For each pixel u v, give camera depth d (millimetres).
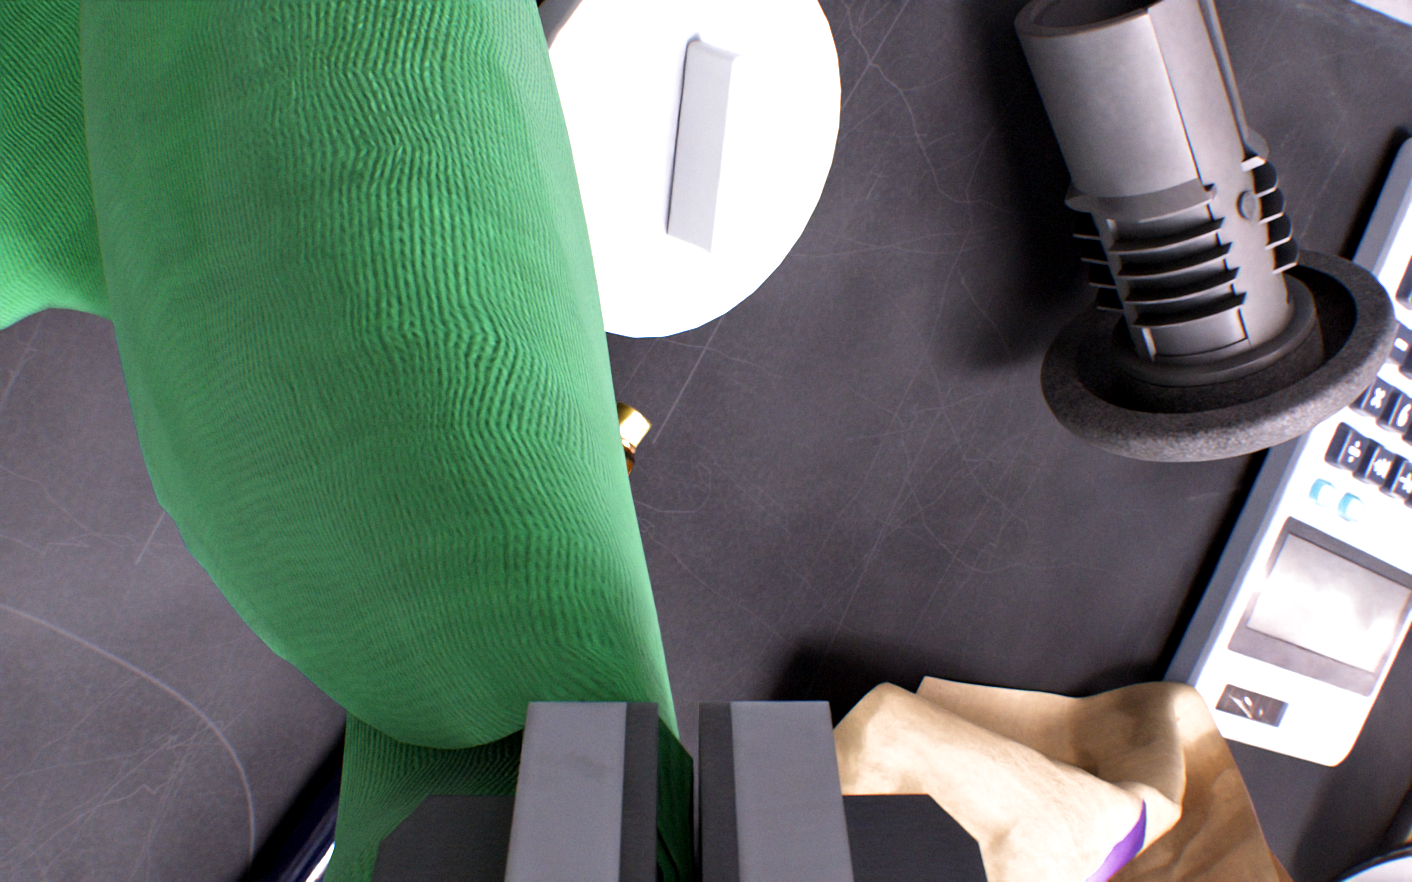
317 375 138
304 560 141
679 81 290
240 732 297
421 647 130
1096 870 359
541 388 132
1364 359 335
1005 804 348
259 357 143
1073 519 403
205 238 150
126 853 291
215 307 149
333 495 136
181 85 156
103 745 283
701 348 327
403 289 136
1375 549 460
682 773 114
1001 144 354
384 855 107
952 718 353
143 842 292
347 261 138
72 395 262
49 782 279
